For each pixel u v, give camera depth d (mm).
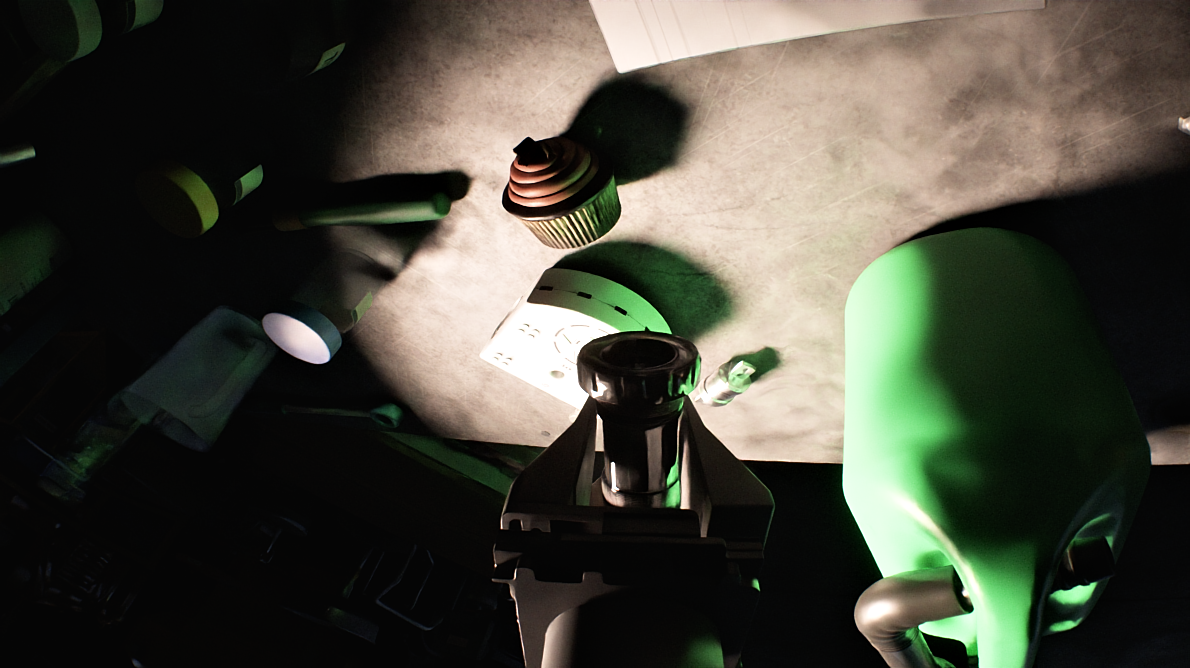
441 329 513
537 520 176
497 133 344
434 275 459
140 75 358
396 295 491
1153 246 285
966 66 247
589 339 396
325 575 3645
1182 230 271
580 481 200
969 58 244
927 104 268
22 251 510
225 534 3192
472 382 569
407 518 1341
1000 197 295
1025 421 203
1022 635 173
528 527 178
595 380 215
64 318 695
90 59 352
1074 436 190
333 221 403
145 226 507
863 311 316
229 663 3172
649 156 334
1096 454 183
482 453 1087
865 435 256
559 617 173
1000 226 309
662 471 240
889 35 247
